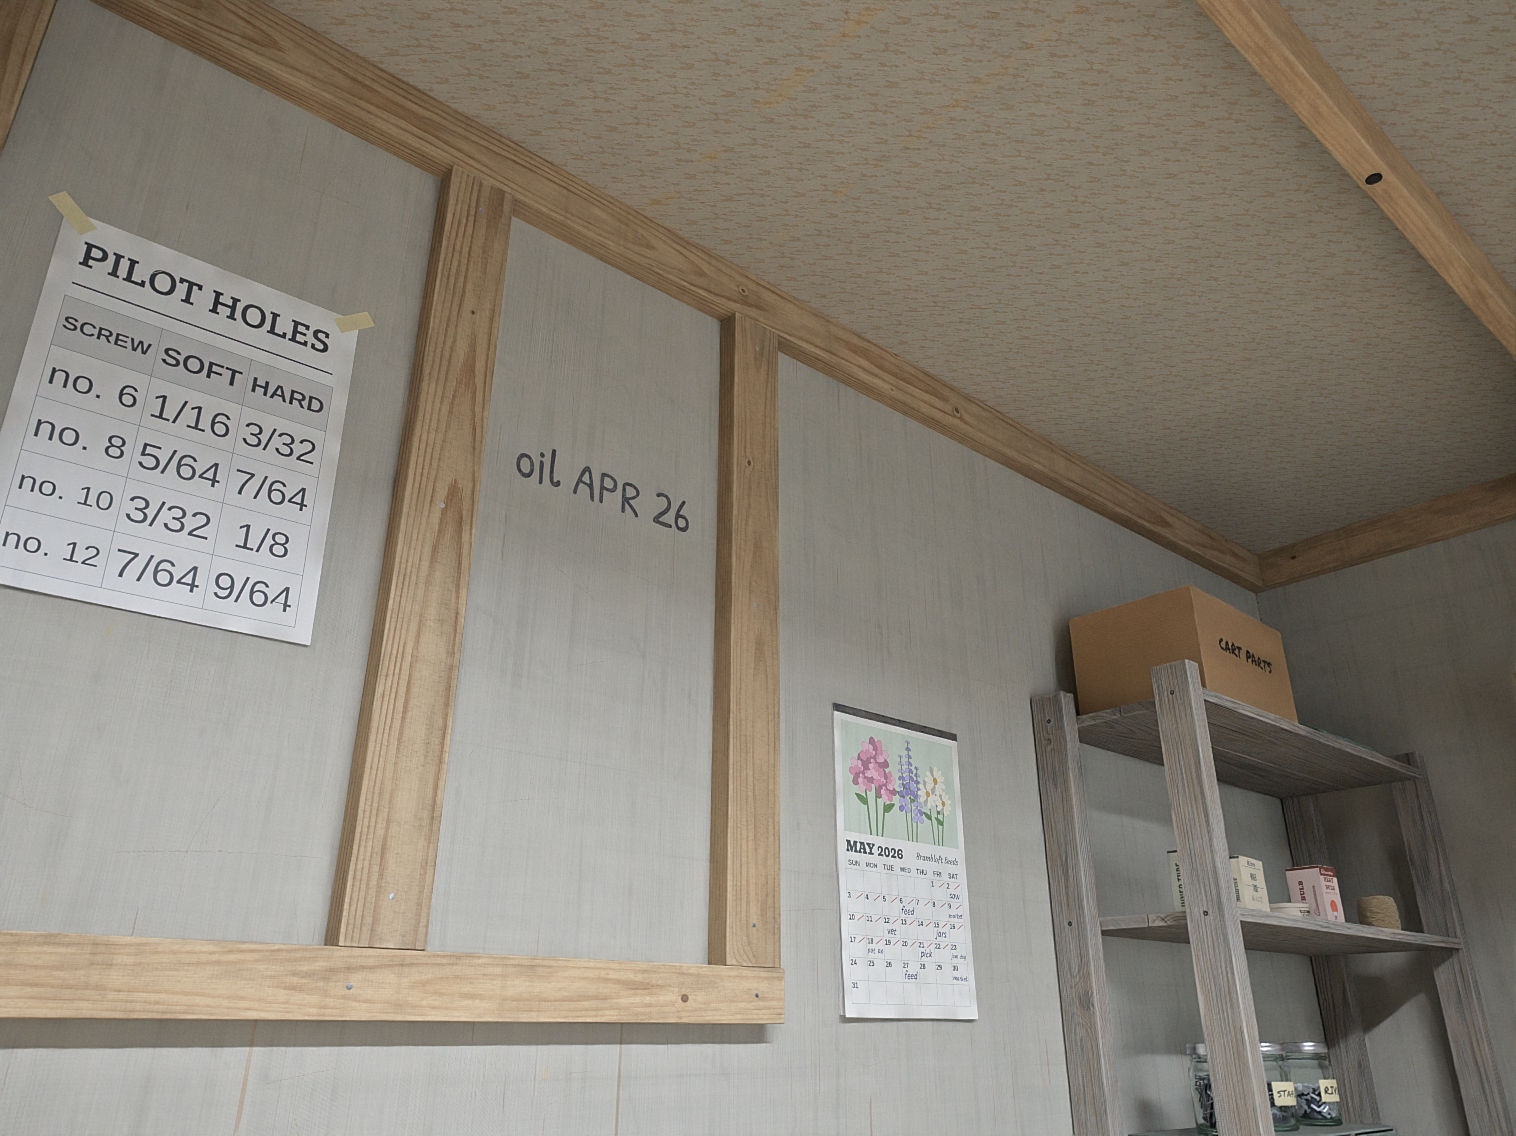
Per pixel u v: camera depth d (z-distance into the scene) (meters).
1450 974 2.145
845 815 1.544
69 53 1.135
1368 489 2.400
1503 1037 2.118
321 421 1.198
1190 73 1.360
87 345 1.059
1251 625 1.999
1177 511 2.494
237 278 1.183
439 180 1.409
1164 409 2.094
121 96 1.159
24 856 0.906
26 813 0.915
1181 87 1.380
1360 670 2.499
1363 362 1.945
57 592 0.976
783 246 1.662
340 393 1.223
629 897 1.277
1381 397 2.052
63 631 0.974
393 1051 1.052
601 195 1.546
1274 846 2.399
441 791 1.123
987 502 2.045
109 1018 0.881
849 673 1.648
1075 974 1.734
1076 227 1.621
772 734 1.454
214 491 1.098
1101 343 1.894
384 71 1.355
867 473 1.826
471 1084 1.092
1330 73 1.331
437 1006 1.055
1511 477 2.329
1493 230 1.624
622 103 1.406
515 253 1.458
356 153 1.336
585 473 1.424
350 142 1.335
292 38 1.279
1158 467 2.310
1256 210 1.586
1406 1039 2.240
